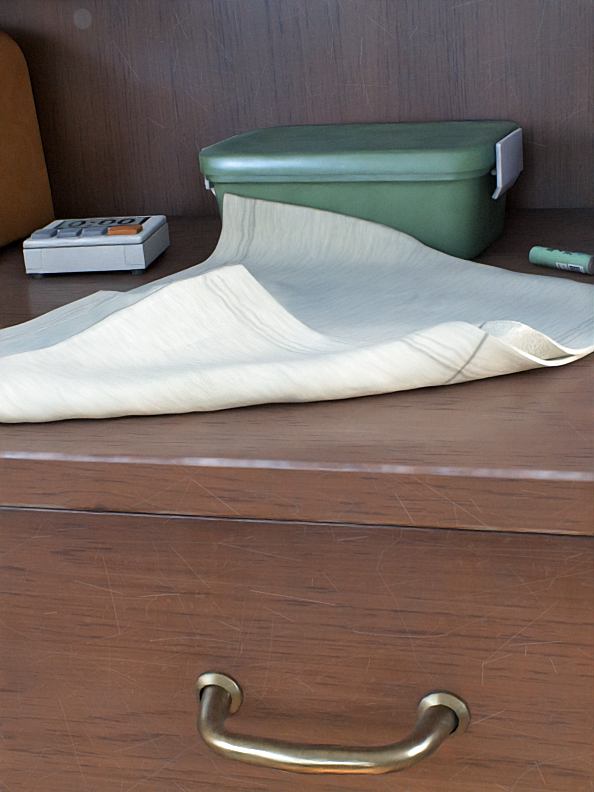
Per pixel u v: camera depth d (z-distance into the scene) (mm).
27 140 1010
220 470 575
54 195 1093
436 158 822
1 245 981
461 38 963
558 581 558
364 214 860
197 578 608
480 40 960
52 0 1041
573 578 556
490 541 561
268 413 623
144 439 604
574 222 934
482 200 852
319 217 867
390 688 597
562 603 561
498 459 549
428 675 590
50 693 652
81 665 642
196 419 623
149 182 1066
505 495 541
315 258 866
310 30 992
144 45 1031
